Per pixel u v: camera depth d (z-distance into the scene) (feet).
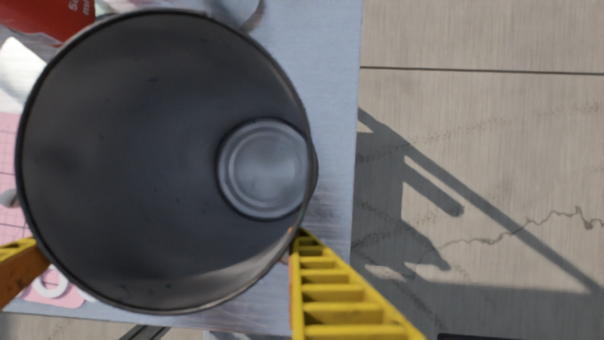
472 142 3.624
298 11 0.989
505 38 3.585
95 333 3.955
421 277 3.682
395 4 3.661
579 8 3.529
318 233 0.994
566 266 3.574
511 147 3.596
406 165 3.676
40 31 0.855
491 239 3.624
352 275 0.301
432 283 3.674
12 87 1.055
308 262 0.333
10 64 1.055
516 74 3.582
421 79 3.652
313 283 0.307
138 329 2.048
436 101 3.644
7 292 0.330
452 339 3.648
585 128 3.541
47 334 3.997
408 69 3.665
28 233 1.049
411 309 3.694
